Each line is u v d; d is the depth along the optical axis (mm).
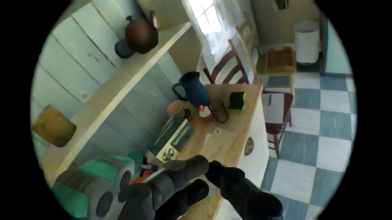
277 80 1803
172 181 88
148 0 568
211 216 426
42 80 378
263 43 2141
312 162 1073
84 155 507
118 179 262
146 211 64
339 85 1344
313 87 1495
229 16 1344
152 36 491
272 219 60
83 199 180
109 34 530
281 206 68
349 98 1201
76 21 429
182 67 828
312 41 1481
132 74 435
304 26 1450
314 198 907
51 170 292
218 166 116
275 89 1728
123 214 56
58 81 419
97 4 471
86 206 178
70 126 347
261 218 63
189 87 651
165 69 775
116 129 604
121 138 624
